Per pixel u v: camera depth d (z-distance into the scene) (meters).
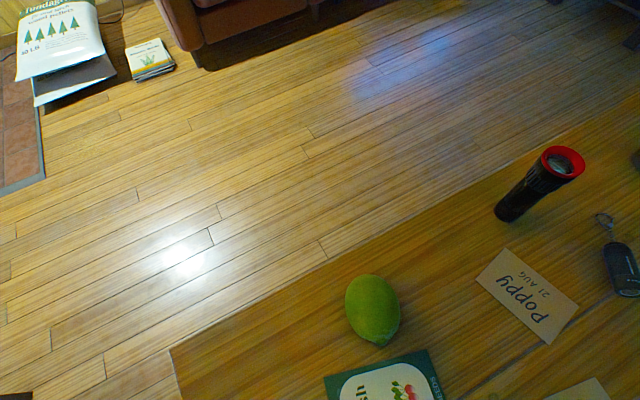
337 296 0.383
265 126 1.490
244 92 1.614
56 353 1.059
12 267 1.225
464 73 1.568
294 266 1.147
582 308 0.356
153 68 1.699
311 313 0.375
